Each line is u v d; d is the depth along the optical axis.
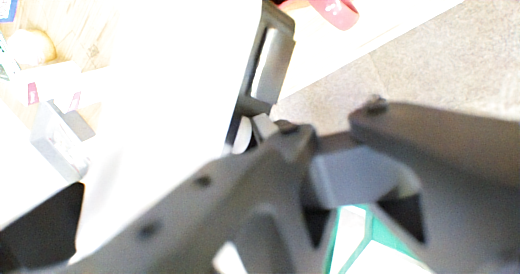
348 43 0.237
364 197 0.051
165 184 0.084
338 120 1.051
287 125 0.056
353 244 1.375
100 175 0.070
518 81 0.743
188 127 0.083
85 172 0.654
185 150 0.085
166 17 0.066
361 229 1.296
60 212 0.085
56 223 0.082
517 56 0.717
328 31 0.239
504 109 0.790
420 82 0.853
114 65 0.065
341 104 1.012
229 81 0.089
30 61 0.422
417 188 0.050
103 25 0.365
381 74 0.893
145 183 0.078
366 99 0.959
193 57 0.076
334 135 0.058
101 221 0.073
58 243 0.080
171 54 0.071
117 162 0.070
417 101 0.886
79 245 0.074
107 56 0.395
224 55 0.084
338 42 0.240
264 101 0.099
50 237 0.078
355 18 0.172
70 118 0.504
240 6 0.082
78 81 0.339
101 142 0.068
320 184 0.053
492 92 0.782
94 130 0.531
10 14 0.437
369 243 0.394
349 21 0.169
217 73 0.084
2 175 0.623
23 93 0.394
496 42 0.721
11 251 0.066
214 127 0.091
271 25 0.094
